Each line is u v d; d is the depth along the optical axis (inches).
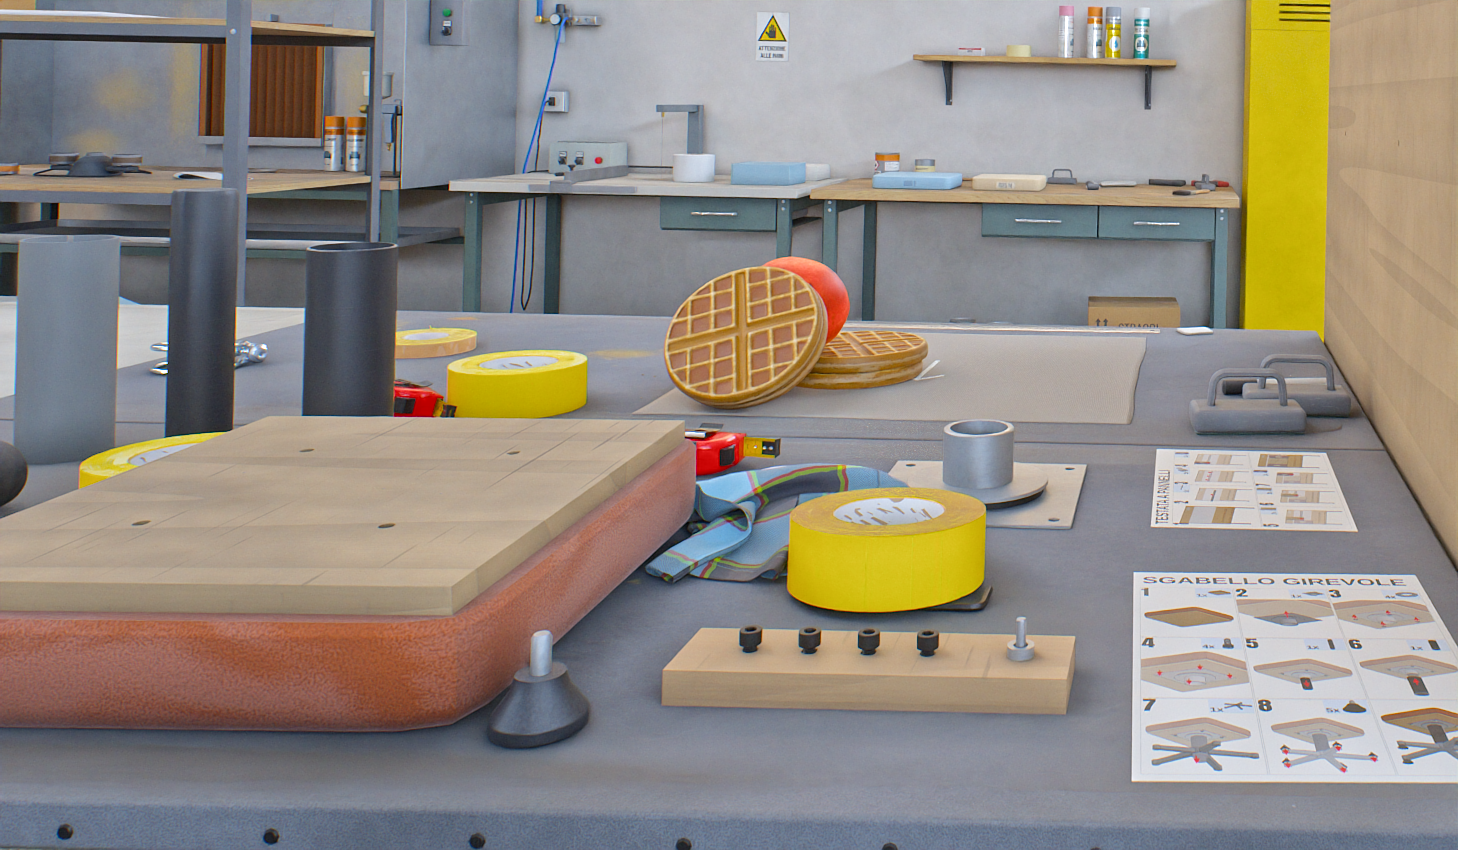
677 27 221.97
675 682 29.16
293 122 211.73
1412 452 47.85
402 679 27.20
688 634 33.00
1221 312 192.55
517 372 54.24
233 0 121.36
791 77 221.87
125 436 50.26
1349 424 56.34
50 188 121.49
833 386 60.64
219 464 35.80
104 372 47.70
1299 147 203.89
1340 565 38.98
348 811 24.85
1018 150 221.71
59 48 212.32
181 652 27.17
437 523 31.44
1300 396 57.44
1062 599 35.85
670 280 221.70
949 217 221.66
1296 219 203.83
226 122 121.29
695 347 57.07
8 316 75.09
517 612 29.36
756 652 30.18
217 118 211.33
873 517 38.01
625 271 221.73
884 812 24.98
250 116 210.89
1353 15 67.30
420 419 40.47
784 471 41.90
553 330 74.38
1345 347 67.66
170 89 212.23
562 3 222.03
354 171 208.20
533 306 221.73
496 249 221.80
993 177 196.82
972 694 29.15
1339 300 70.62
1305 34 204.00
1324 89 203.94
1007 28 221.84
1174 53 221.75
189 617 27.50
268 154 212.13
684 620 33.87
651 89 221.91
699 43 221.94
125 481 34.29
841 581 34.07
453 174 203.02
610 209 221.80
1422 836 24.80
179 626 27.25
